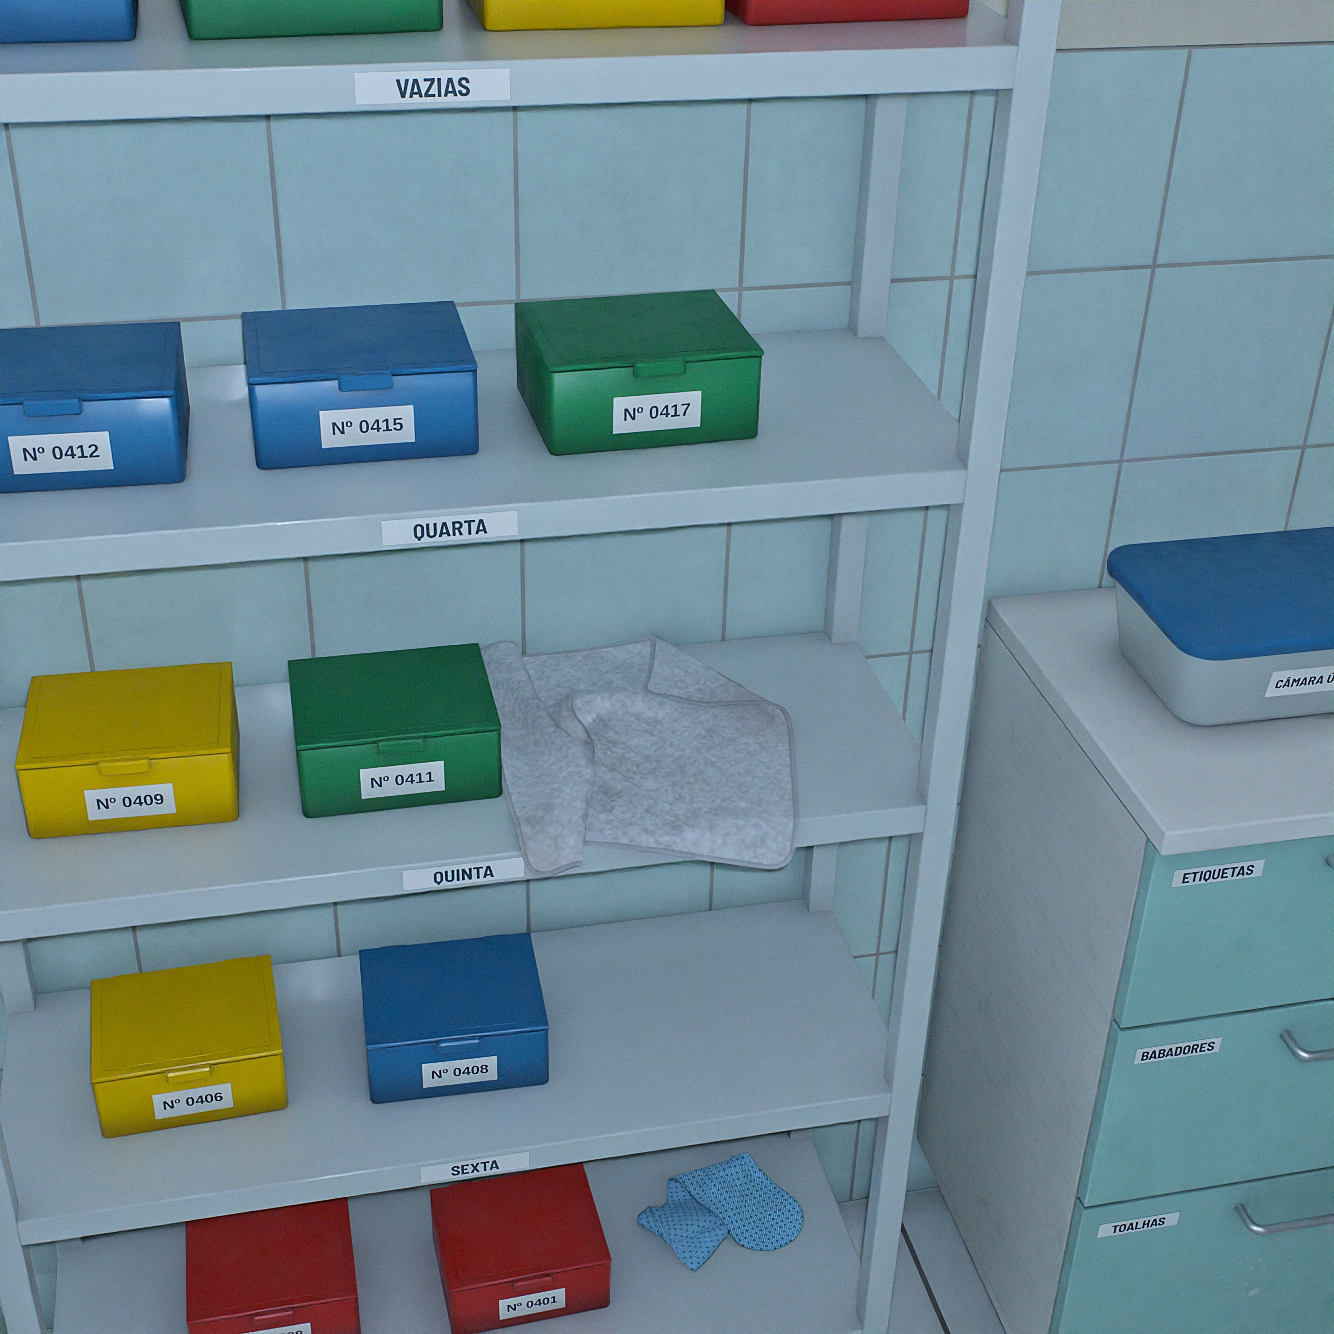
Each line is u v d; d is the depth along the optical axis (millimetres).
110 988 1774
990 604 1882
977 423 1421
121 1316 1954
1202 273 1754
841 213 1642
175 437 1366
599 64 1219
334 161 1521
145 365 1384
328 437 1405
